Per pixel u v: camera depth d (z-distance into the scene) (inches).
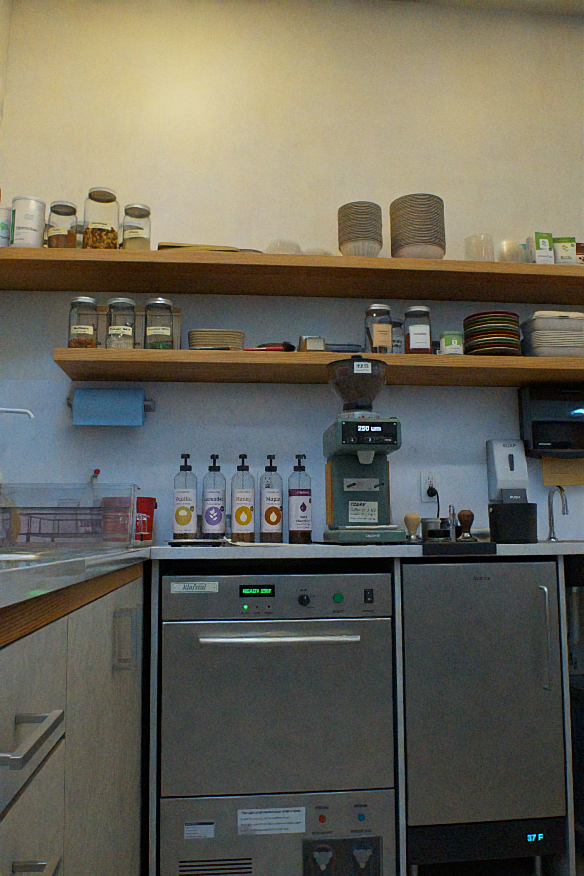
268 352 88.73
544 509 101.15
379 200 105.75
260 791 69.37
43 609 30.17
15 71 103.09
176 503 88.67
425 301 104.23
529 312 105.61
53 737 31.86
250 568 86.76
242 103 105.81
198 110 104.97
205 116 104.94
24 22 104.31
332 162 105.87
